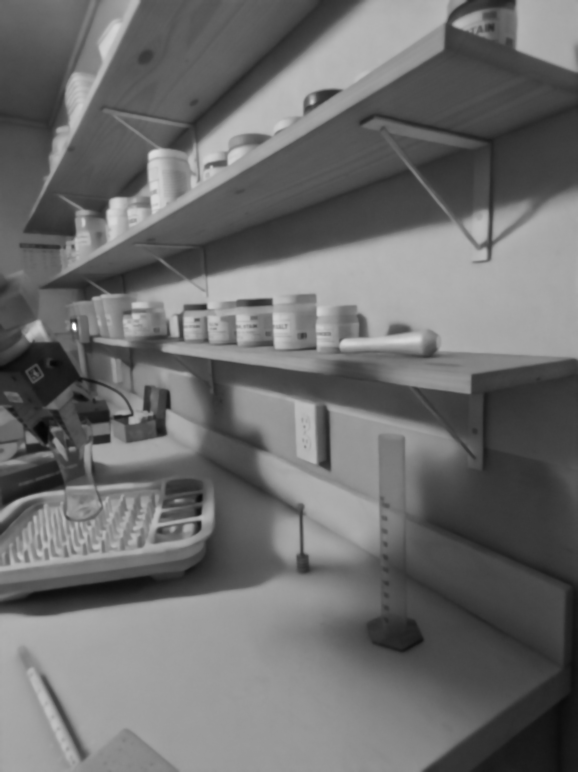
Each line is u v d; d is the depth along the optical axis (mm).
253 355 759
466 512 659
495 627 619
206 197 767
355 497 827
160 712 509
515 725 507
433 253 655
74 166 1539
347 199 787
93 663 585
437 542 682
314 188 738
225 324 977
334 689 528
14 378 563
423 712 495
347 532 858
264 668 562
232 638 616
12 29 2001
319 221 856
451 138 537
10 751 475
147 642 616
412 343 575
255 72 975
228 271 1182
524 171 540
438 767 446
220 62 946
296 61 859
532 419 564
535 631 571
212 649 598
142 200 1248
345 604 676
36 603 714
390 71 409
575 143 494
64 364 602
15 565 677
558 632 548
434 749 455
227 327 978
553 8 500
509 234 562
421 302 682
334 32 770
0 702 535
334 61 777
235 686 538
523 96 452
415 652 579
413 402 717
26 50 2149
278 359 696
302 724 486
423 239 666
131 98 1084
